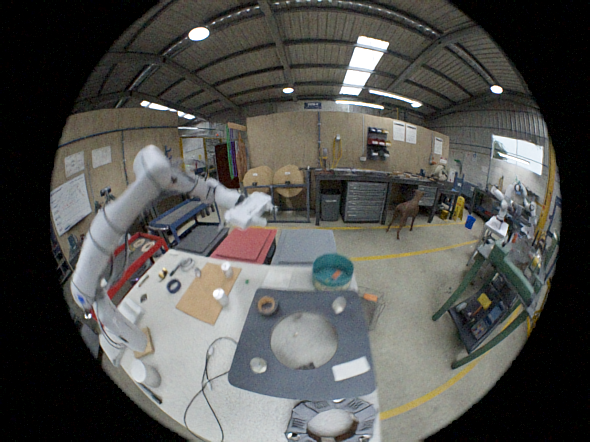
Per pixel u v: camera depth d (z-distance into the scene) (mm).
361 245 2001
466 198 3222
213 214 3153
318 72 3270
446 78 1580
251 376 151
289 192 2535
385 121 2360
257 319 290
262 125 2561
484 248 463
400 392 291
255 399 132
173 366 131
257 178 2487
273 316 302
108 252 103
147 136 1475
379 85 3521
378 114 5111
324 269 596
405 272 1412
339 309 294
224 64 2243
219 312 375
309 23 1237
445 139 2258
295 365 243
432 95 2909
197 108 4178
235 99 4567
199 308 369
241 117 5489
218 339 282
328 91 4559
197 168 6339
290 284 527
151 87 1565
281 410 111
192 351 213
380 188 2315
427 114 4514
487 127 1480
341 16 951
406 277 1339
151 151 190
